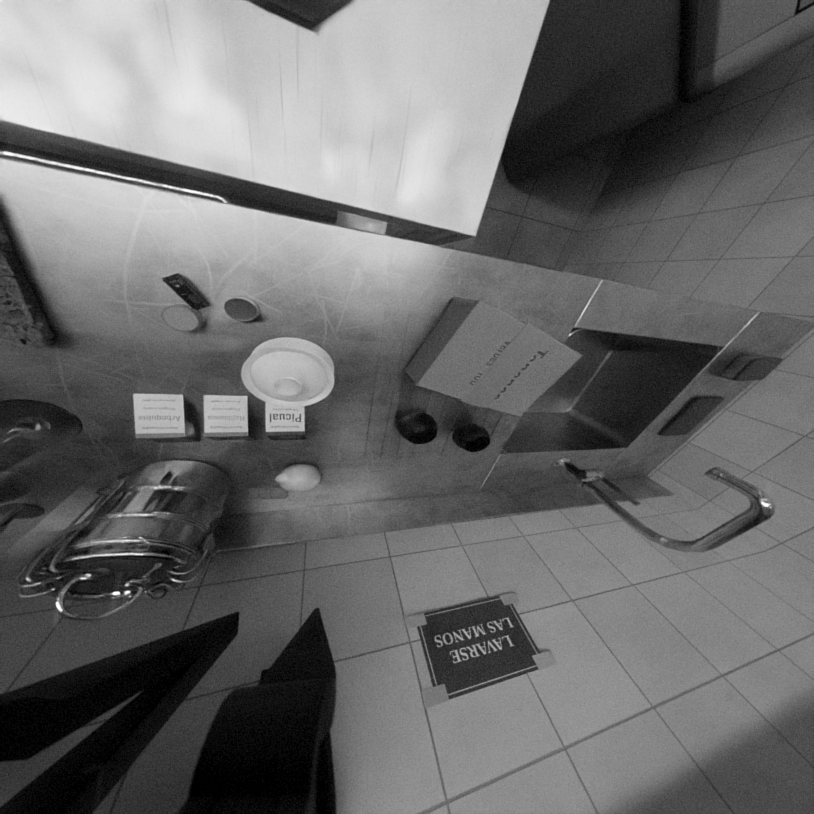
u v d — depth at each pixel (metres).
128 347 0.320
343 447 0.503
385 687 0.353
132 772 0.271
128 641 0.360
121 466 0.420
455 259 0.341
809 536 0.615
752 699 0.395
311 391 0.337
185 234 0.269
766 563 0.640
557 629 0.446
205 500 0.397
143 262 0.275
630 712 0.364
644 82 0.534
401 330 0.384
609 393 0.799
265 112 0.255
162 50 0.223
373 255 0.317
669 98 0.523
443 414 0.505
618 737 0.341
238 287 0.307
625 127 0.613
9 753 0.055
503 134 0.304
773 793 0.316
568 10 0.544
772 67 0.673
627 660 0.419
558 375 0.411
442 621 0.431
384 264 0.326
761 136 0.689
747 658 0.445
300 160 0.281
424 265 0.337
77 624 0.368
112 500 0.349
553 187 1.039
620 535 0.657
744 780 0.322
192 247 0.276
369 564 0.503
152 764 0.277
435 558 0.533
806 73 0.626
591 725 0.347
